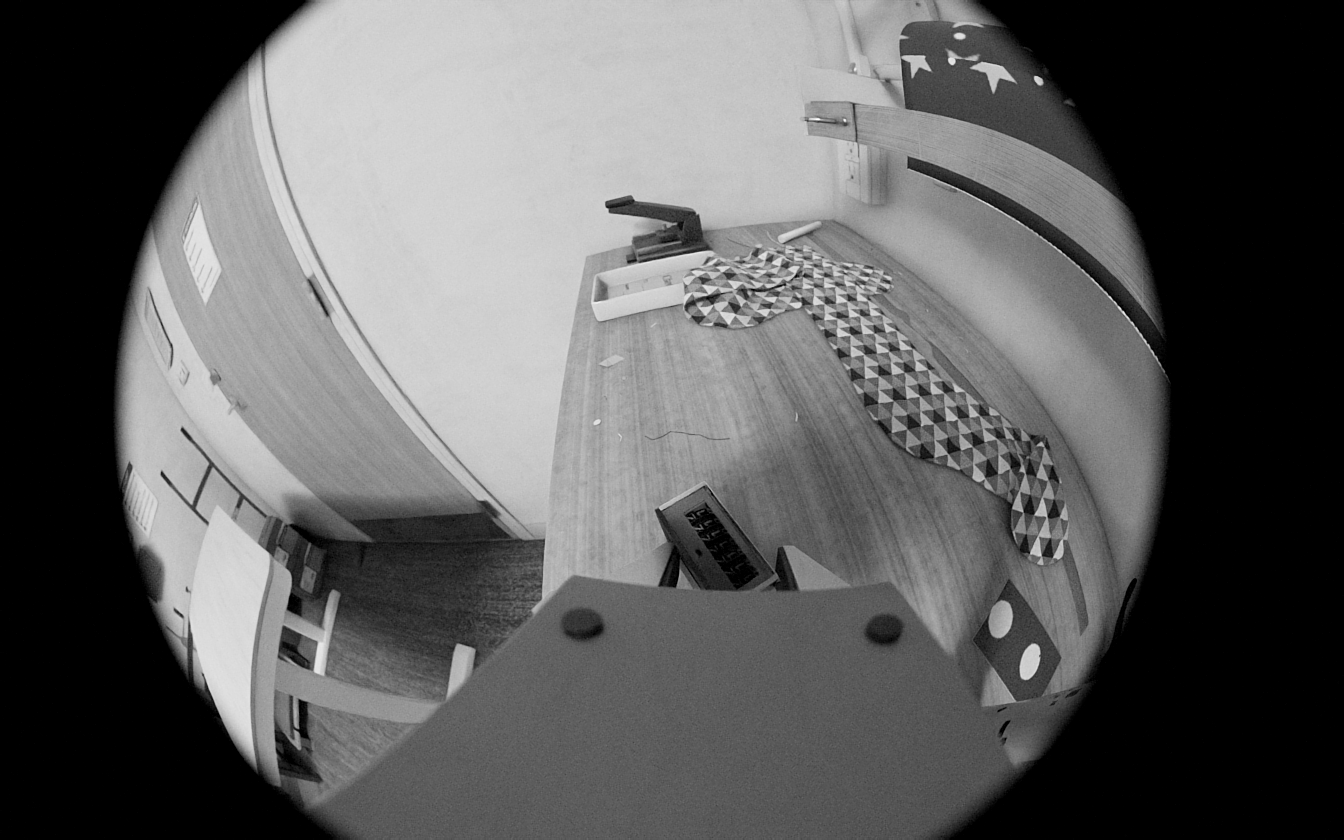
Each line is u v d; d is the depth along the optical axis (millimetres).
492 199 419
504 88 294
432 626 962
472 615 990
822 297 281
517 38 235
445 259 475
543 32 235
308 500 1035
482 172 385
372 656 851
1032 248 116
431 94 269
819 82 147
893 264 319
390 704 476
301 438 727
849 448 180
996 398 165
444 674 822
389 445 773
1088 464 84
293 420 669
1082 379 91
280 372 544
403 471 858
